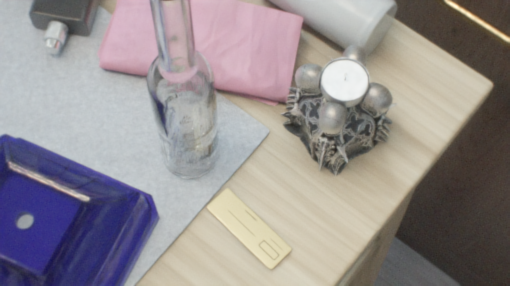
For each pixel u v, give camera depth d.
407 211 1.544
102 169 0.795
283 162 0.801
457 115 0.819
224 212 0.779
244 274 0.760
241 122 0.814
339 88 0.734
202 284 0.756
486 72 1.091
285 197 0.787
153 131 0.810
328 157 0.784
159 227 0.773
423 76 0.836
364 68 0.741
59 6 0.829
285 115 0.783
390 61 0.842
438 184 1.393
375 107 0.739
